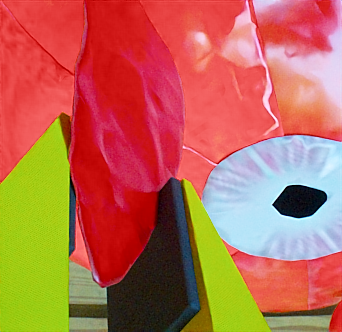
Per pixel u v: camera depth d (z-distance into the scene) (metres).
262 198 0.192
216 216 0.198
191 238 0.125
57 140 0.121
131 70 0.148
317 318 0.756
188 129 0.180
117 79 0.143
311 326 0.748
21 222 0.099
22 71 0.183
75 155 0.120
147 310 0.121
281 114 0.174
